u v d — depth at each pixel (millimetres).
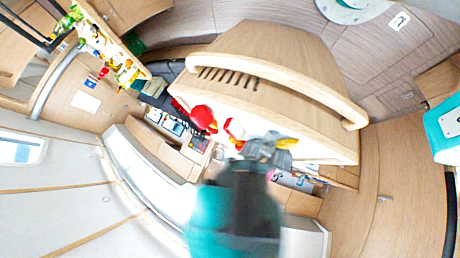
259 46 262
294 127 155
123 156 891
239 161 98
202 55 179
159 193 728
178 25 622
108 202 372
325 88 108
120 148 950
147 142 1188
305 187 968
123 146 984
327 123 143
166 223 555
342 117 137
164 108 1268
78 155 423
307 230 491
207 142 1062
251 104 185
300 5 205
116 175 620
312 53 225
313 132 143
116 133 1098
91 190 327
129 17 250
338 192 556
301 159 314
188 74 254
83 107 658
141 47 958
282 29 319
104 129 1086
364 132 452
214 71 239
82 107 643
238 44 281
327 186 701
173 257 293
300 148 240
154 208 623
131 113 1578
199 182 1003
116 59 423
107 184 497
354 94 380
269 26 342
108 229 217
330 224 429
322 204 682
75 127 591
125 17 232
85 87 607
